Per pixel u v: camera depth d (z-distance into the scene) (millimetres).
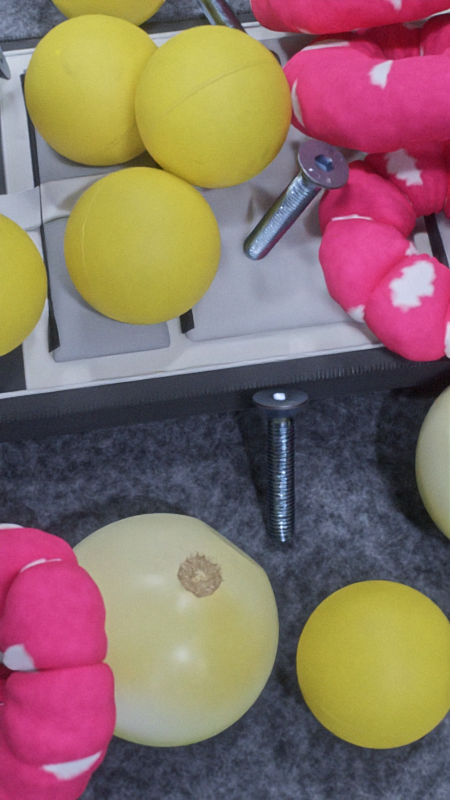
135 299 518
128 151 566
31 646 448
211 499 580
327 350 559
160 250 510
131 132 556
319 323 562
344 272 532
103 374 556
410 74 511
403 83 510
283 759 532
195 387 553
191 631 483
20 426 559
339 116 522
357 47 561
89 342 555
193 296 529
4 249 516
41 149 599
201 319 558
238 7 699
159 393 552
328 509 578
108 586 492
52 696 443
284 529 562
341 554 569
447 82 508
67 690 444
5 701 462
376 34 575
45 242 579
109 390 552
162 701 482
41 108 554
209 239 524
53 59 547
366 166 554
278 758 532
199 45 512
